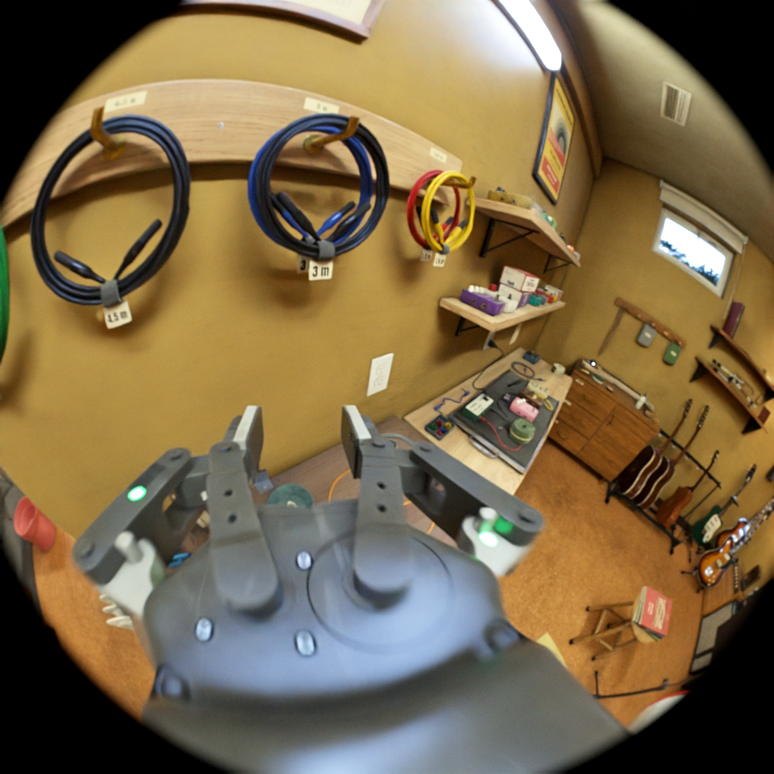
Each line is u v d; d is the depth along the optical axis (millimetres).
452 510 79
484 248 661
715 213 511
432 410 945
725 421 839
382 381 668
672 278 1070
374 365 609
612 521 1342
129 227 143
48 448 113
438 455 94
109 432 214
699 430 993
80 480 172
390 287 509
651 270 1197
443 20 132
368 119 238
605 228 1369
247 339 348
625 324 1509
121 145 67
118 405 218
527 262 993
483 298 608
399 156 310
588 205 1392
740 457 659
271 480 541
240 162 190
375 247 424
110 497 230
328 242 264
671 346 1189
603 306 1617
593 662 469
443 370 930
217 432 383
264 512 56
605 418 1517
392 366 676
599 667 420
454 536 78
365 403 679
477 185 500
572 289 1779
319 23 87
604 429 1537
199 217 204
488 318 589
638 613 417
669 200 820
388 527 51
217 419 372
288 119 180
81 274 97
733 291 615
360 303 477
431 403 979
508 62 262
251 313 331
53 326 101
